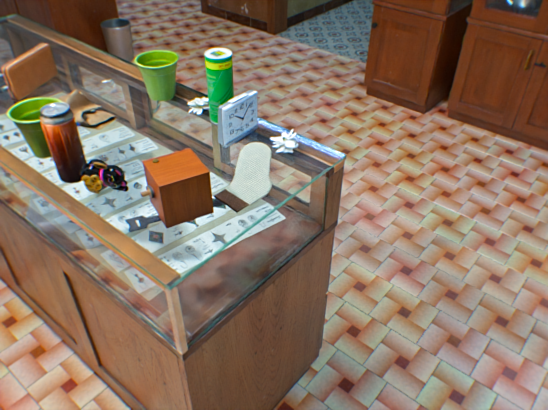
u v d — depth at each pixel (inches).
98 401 62.50
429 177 100.95
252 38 161.45
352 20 175.84
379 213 91.84
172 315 35.10
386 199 95.14
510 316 73.32
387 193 96.63
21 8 141.18
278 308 48.18
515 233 87.71
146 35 163.06
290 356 56.37
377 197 95.62
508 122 109.92
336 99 127.85
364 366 66.70
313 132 114.73
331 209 48.16
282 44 157.48
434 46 110.00
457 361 67.30
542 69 100.13
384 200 94.90
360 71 141.58
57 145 39.16
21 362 66.83
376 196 95.87
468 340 69.97
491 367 66.60
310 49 154.31
